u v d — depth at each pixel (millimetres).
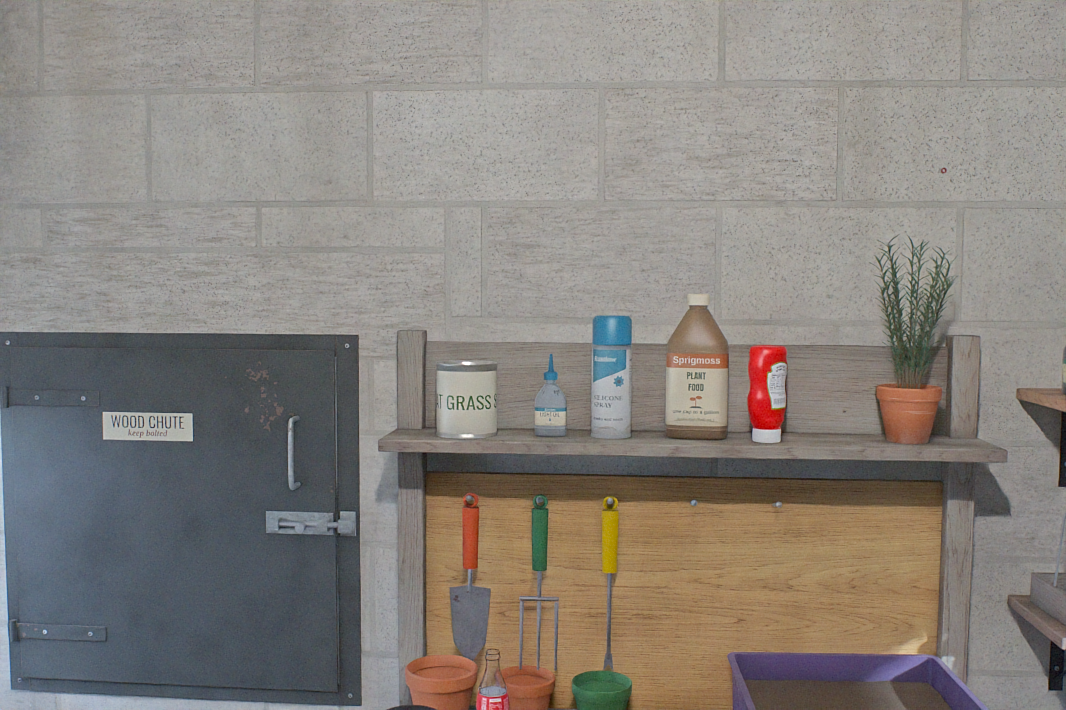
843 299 1807
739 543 1820
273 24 1854
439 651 1877
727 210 1813
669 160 1814
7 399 1923
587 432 1795
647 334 1838
